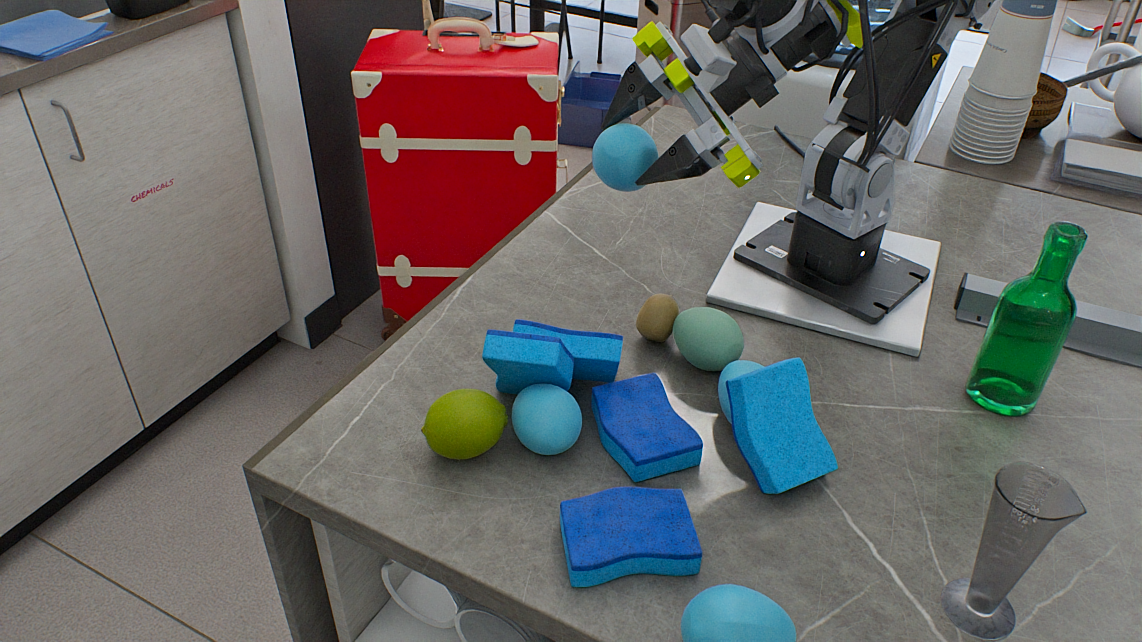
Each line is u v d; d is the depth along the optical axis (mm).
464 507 727
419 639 954
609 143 773
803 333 923
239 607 1690
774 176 1198
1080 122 1384
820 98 1346
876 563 692
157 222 1783
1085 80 1353
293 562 857
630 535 674
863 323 921
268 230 2071
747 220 1084
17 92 1457
